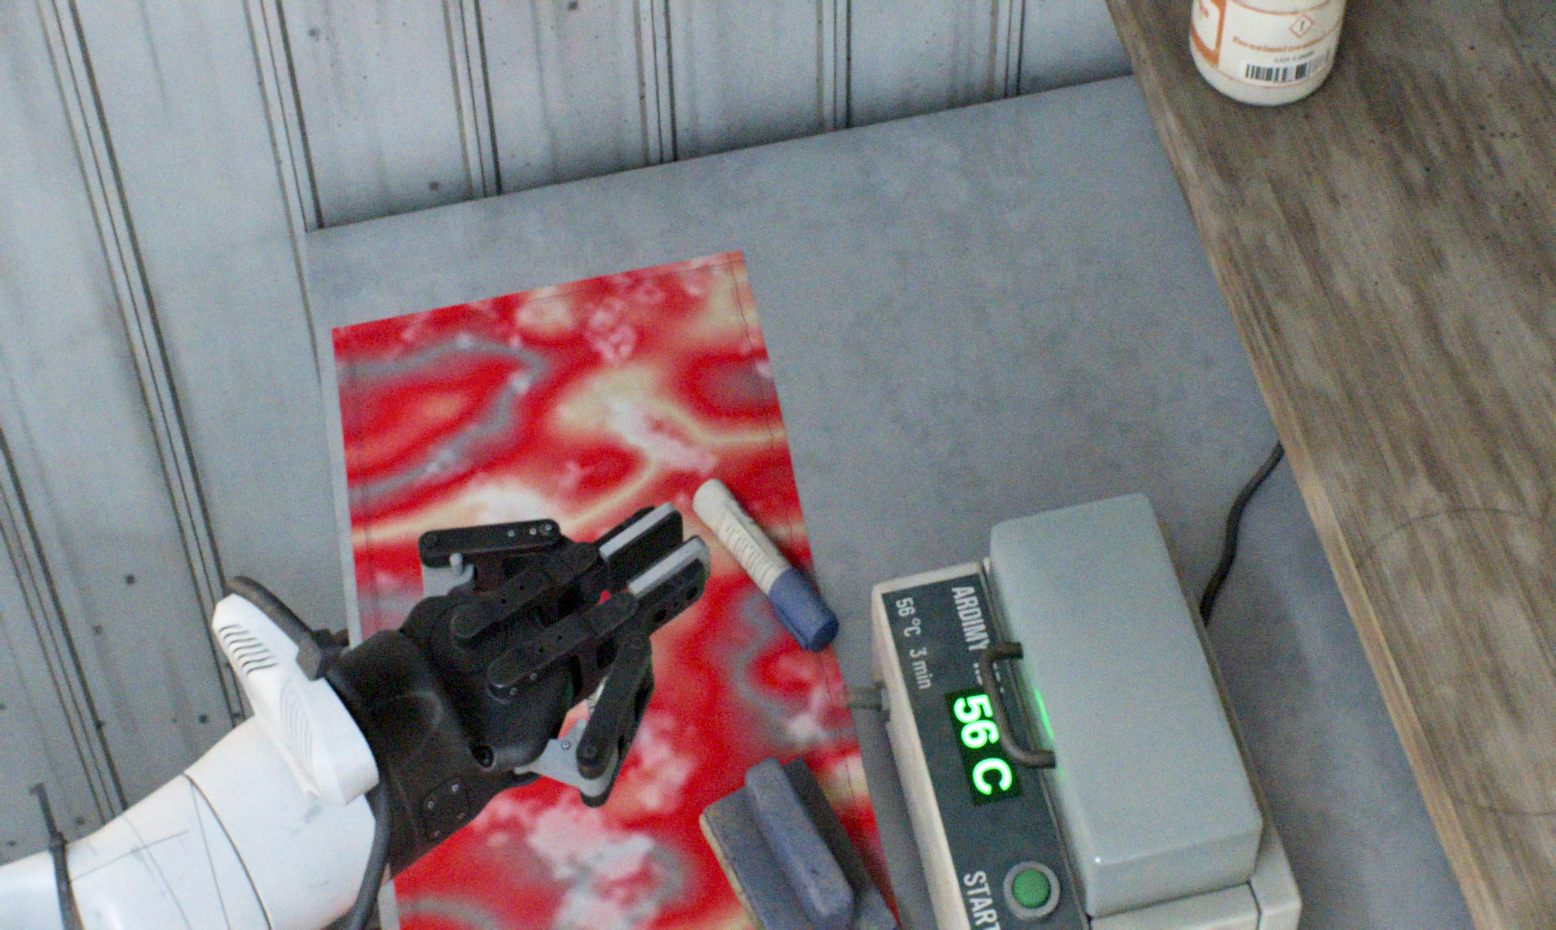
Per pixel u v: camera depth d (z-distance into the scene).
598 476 1.490
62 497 1.760
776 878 1.308
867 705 1.345
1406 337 0.999
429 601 1.005
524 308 1.570
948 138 1.650
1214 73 1.075
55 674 1.877
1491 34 1.100
